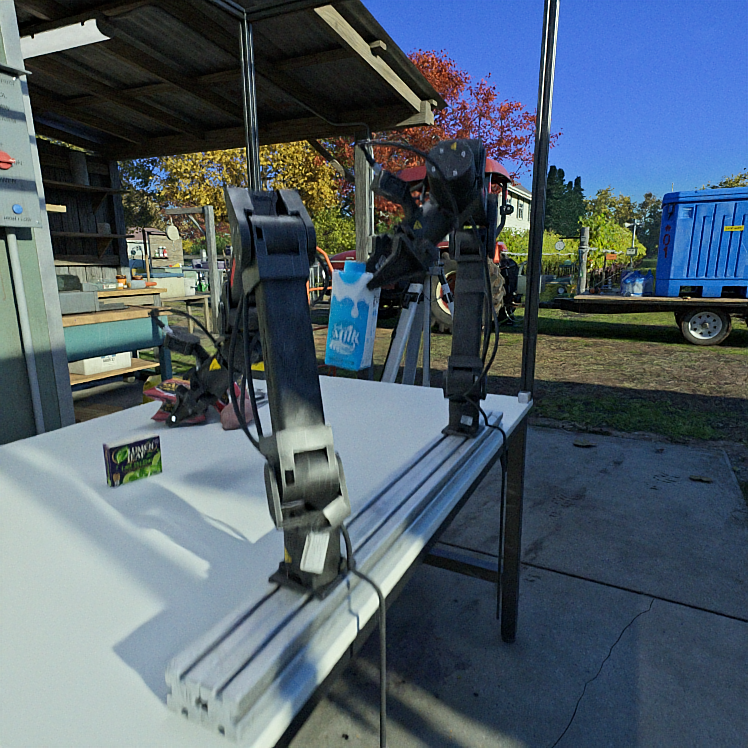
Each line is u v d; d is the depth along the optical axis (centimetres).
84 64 323.0
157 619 57.9
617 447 316.3
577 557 201.7
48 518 80.6
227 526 77.3
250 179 170.0
